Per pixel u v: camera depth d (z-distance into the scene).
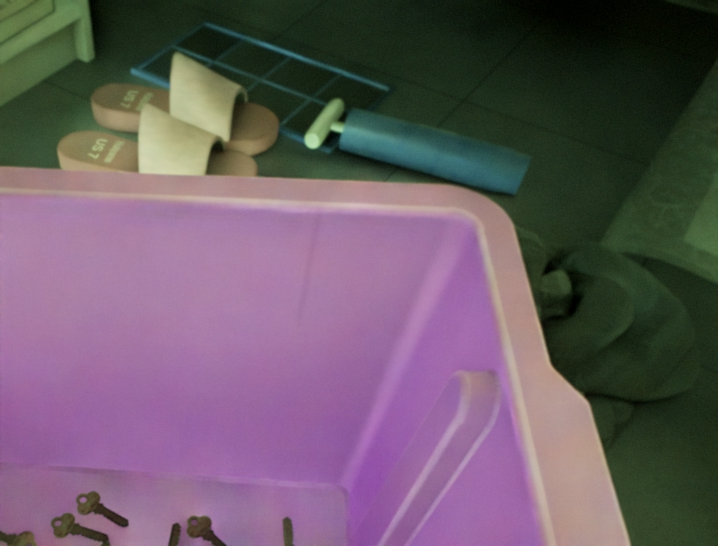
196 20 1.017
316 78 0.921
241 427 0.513
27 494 0.573
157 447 0.546
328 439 0.516
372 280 0.382
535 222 0.761
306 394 0.473
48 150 0.847
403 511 0.368
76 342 0.448
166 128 0.738
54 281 0.404
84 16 0.909
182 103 0.808
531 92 0.901
